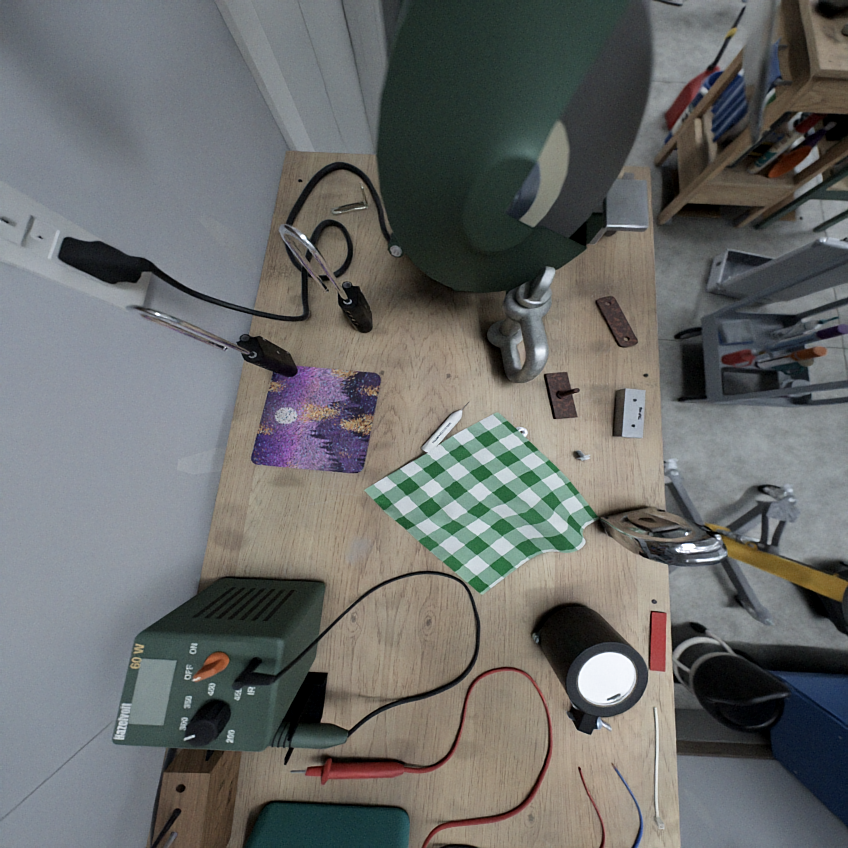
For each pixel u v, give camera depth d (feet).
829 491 3.777
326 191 1.069
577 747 0.788
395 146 0.389
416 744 0.787
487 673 0.808
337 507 0.887
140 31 0.620
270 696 0.582
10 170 0.456
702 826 2.342
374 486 0.893
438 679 0.812
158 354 0.719
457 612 0.841
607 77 0.323
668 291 4.230
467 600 0.846
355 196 1.066
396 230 0.551
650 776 0.778
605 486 0.901
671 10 5.119
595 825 0.760
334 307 0.994
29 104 0.470
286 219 1.049
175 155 0.719
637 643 0.830
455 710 0.800
